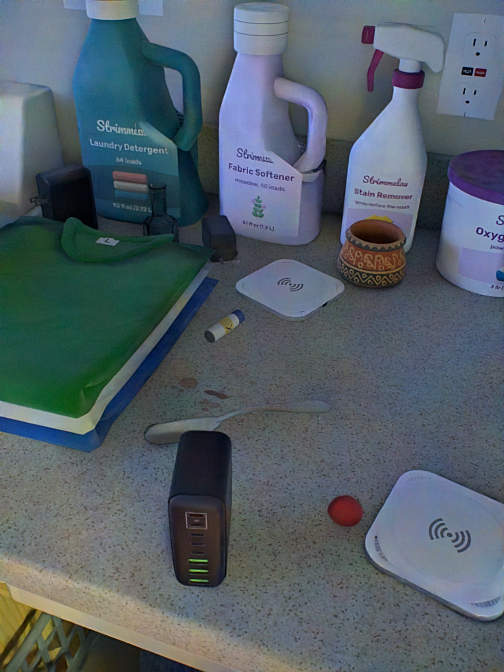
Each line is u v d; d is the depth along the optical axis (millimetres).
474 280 701
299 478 485
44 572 418
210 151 881
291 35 777
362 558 429
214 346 620
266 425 532
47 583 423
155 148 760
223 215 773
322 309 677
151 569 419
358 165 721
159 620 397
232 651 388
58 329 551
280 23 673
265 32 671
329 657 373
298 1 752
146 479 482
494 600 398
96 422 498
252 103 709
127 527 446
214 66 832
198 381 577
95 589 408
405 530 438
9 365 506
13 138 800
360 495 473
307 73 796
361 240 677
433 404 557
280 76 727
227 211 801
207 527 366
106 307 578
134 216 823
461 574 411
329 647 378
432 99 763
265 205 767
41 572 418
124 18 709
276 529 447
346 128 819
